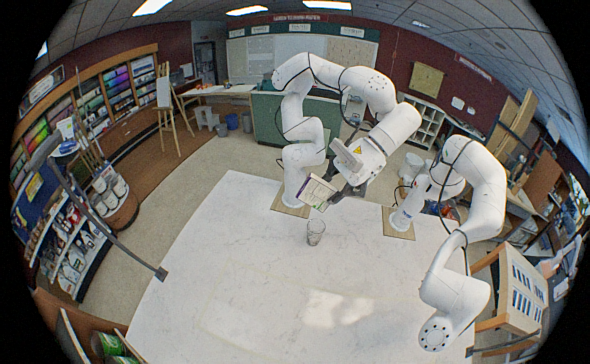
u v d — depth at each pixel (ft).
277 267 1.985
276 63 10.558
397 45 7.406
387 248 2.214
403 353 1.051
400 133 1.058
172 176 6.647
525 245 3.464
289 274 1.927
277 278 1.876
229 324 1.368
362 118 11.651
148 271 3.419
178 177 6.624
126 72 5.854
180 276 1.677
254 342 1.253
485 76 5.342
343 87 1.379
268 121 7.618
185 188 6.169
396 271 1.935
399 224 2.367
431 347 0.407
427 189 1.792
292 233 2.374
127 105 7.265
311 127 2.036
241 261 1.995
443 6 2.907
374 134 1.135
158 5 3.382
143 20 4.120
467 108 7.784
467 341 0.805
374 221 2.579
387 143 1.093
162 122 10.458
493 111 6.511
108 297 2.092
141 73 7.123
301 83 1.787
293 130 2.008
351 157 1.056
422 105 8.482
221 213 2.525
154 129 9.698
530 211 2.158
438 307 0.541
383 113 1.197
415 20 6.654
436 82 7.500
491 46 3.093
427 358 0.884
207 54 17.117
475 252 4.225
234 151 8.253
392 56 8.080
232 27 9.083
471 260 4.007
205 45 16.115
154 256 3.847
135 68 6.370
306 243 2.268
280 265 2.009
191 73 12.554
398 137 1.072
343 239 2.333
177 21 7.528
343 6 8.418
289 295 1.726
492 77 4.972
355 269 1.993
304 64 1.356
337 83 1.313
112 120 6.235
